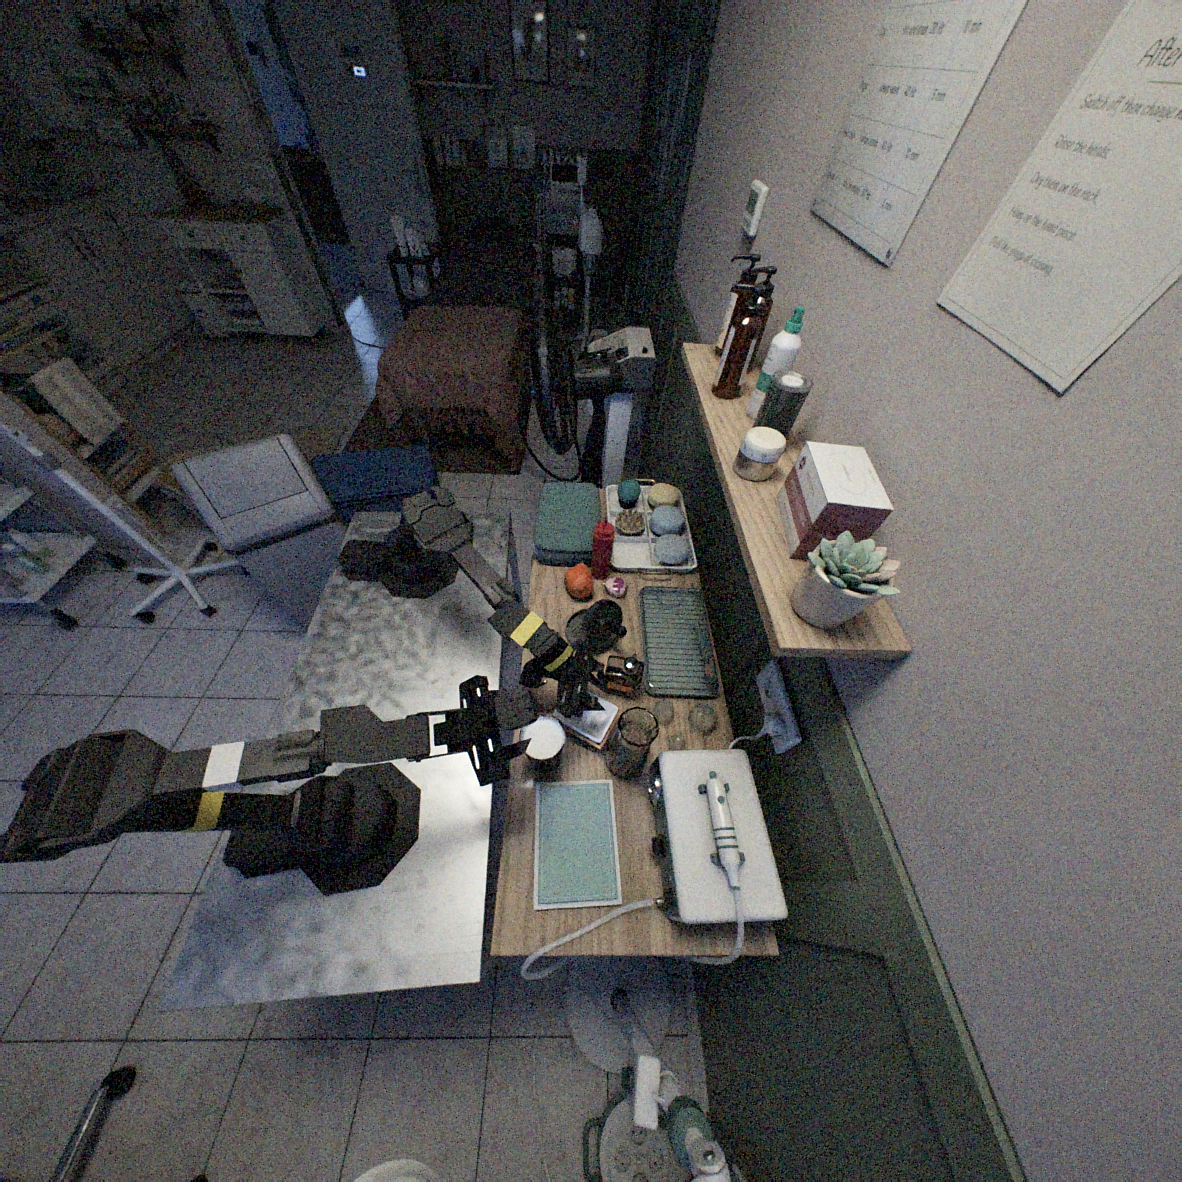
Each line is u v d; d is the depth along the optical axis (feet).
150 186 9.718
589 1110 3.515
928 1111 1.407
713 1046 3.385
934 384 1.465
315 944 2.107
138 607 5.955
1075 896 1.020
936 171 1.468
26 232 8.031
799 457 1.797
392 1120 3.435
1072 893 1.026
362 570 3.466
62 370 5.369
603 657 3.173
